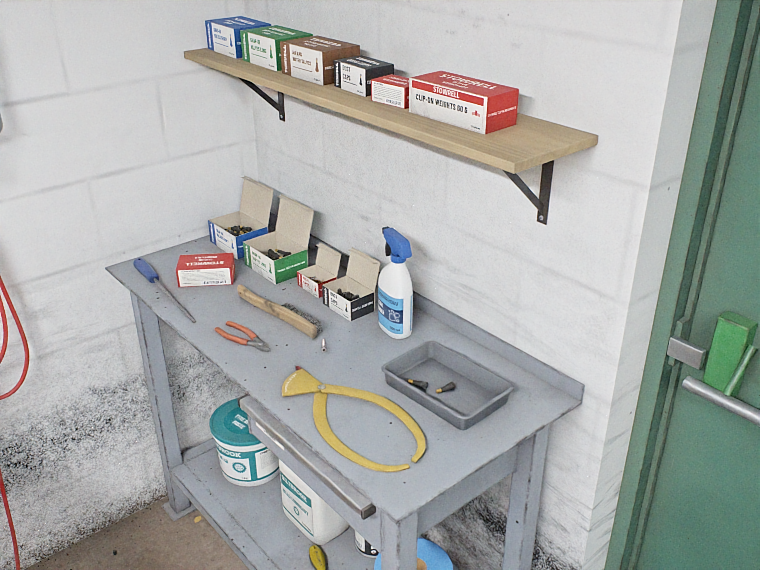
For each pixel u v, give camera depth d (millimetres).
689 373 1505
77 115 1871
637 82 1222
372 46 1693
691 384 1391
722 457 1508
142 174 2040
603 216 1356
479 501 1930
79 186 1940
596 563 1755
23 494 2165
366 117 1434
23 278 1934
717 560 1599
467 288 1705
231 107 2140
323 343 1709
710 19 1194
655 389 1515
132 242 2095
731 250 1354
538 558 1816
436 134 1314
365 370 1629
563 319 1510
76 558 2294
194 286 1957
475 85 1350
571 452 1613
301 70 1650
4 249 1876
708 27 1199
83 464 2259
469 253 1662
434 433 1447
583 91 1306
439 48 1536
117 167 1987
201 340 1735
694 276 1408
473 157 1250
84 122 1888
